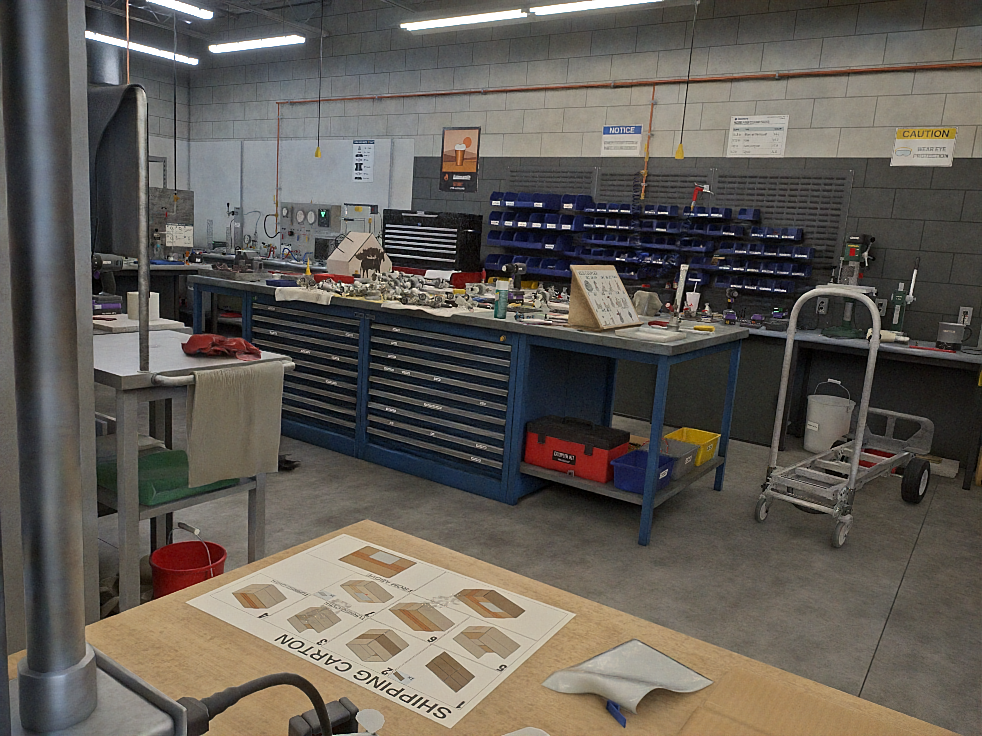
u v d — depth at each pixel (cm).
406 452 422.0
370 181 785.6
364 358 427.4
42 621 24.9
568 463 371.1
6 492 185.6
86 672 25.9
